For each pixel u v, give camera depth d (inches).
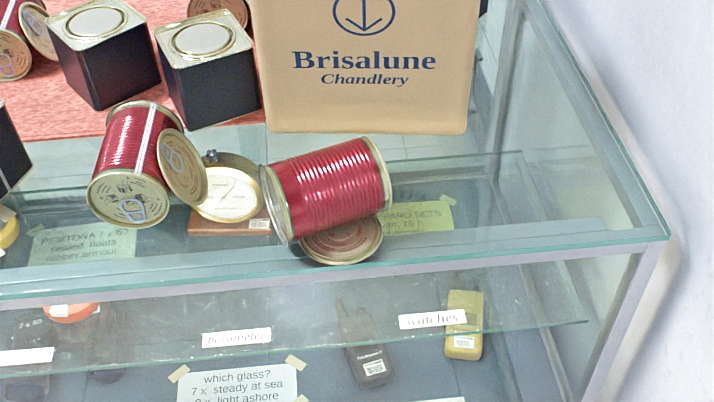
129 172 28.03
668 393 34.29
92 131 34.89
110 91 35.58
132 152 28.88
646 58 33.70
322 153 28.34
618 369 40.17
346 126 34.20
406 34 30.43
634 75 35.13
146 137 29.72
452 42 30.62
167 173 29.54
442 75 31.88
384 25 30.15
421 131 34.21
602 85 39.11
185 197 30.19
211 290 29.30
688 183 30.84
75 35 34.39
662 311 34.26
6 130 31.09
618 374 40.22
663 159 32.92
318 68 31.88
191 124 34.31
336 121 34.04
